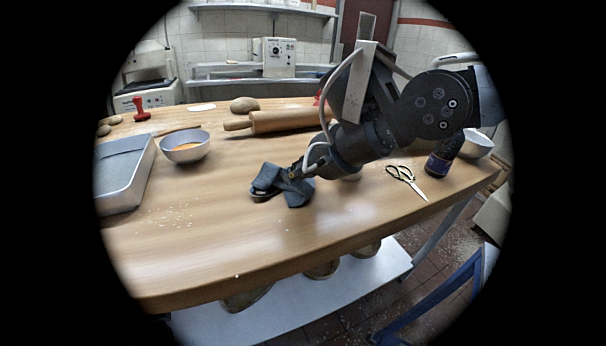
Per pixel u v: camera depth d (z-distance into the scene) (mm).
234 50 2042
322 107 200
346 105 196
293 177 281
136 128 591
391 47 2703
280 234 293
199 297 230
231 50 2029
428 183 438
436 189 420
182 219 299
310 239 289
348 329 875
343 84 192
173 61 1754
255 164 452
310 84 2656
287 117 591
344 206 355
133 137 439
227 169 427
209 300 244
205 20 1744
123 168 383
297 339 826
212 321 688
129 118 675
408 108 153
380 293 1035
